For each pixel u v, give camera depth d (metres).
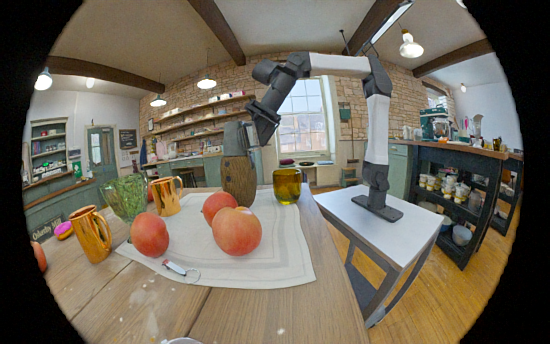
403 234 0.230
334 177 2.781
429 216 0.242
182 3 0.708
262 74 0.339
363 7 0.854
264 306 0.114
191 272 0.157
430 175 0.925
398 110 2.380
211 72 2.622
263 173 2.865
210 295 0.125
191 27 1.236
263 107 0.357
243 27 1.552
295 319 0.094
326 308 0.101
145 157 3.012
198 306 0.105
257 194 0.486
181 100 2.815
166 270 0.150
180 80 2.708
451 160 0.560
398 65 2.102
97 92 1.289
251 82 2.623
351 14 1.086
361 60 0.281
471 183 0.607
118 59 0.989
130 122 2.684
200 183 3.102
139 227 0.150
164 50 1.501
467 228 0.356
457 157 0.485
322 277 0.146
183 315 0.086
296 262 0.180
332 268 0.158
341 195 0.533
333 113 2.538
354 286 0.463
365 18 1.051
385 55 1.918
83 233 0.082
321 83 2.835
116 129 2.197
